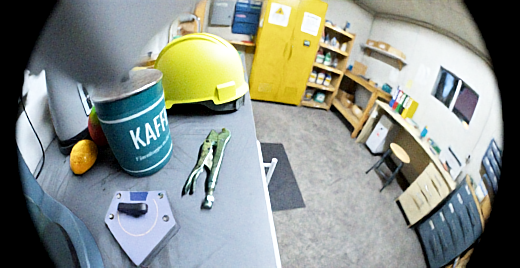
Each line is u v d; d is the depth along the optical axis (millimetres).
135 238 97
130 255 80
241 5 1774
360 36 2182
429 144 996
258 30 2107
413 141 1429
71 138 133
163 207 138
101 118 107
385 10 1402
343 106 2530
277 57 2027
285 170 1433
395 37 1536
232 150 261
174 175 196
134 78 140
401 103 1483
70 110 120
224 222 162
